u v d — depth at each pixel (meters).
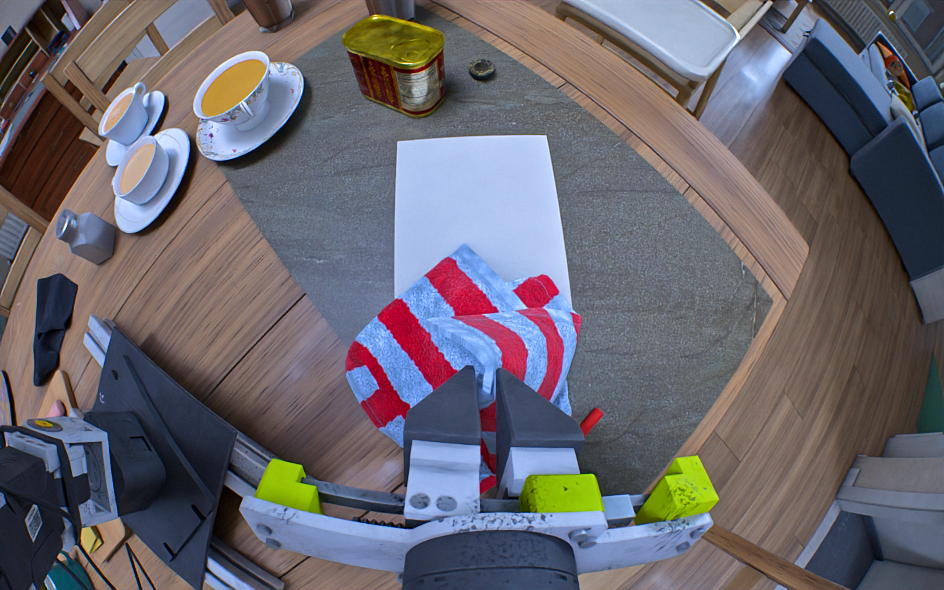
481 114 0.368
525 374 0.210
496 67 0.386
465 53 0.392
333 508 0.281
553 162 0.354
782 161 1.250
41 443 0.097
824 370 1.026
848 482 0.860
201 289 0.326
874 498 0.639
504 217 0.339
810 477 0.922
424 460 0.115
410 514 0.099
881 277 1.126
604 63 0.397
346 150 0.358
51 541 0.062
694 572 0.867
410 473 0.113
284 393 0.304
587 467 0.288
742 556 0.361
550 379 0.241
